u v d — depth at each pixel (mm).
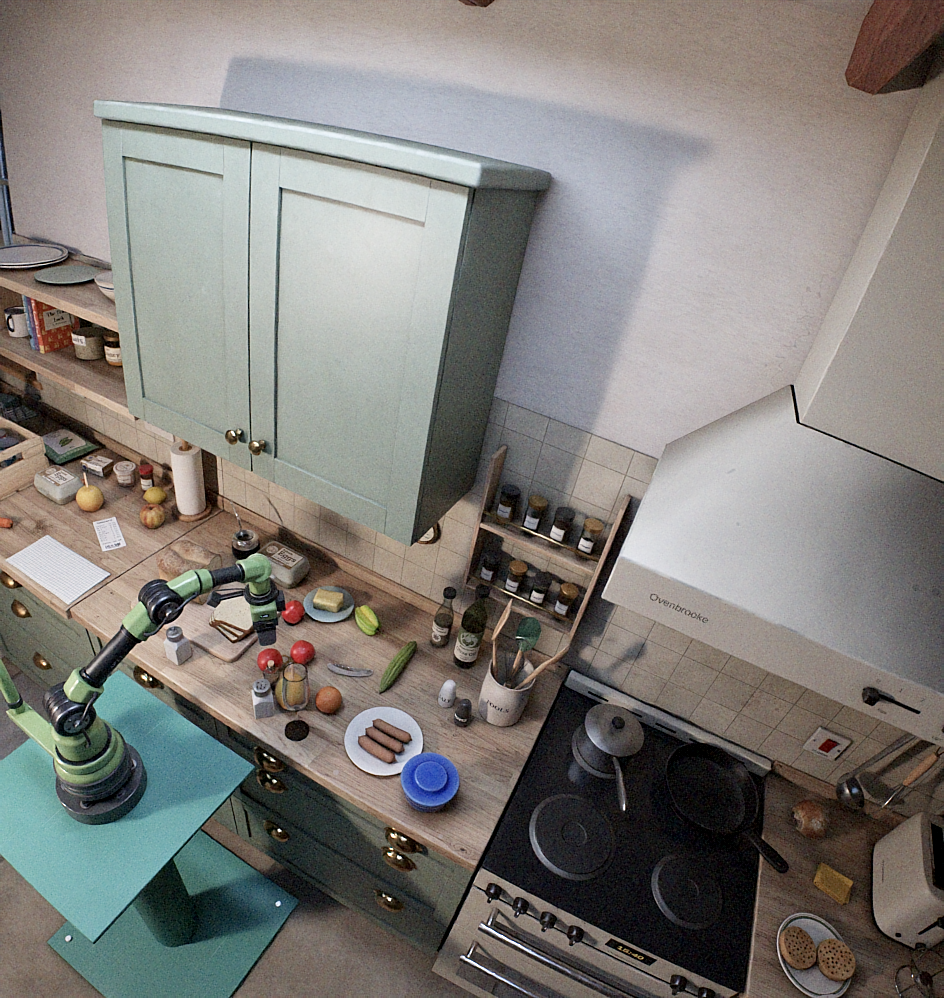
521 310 1190
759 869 1238
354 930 1736
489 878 1172
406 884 1426
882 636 741
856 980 1042
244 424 1228
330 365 1069
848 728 1308
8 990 1334
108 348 1589
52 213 1633
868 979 1045
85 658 1633
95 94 1355
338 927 1733
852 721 1295
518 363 1250
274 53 1123
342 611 1635
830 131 823
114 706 1258
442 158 781
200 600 1511
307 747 1283
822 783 1408
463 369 1068
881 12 521
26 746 1124
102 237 1588
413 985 1637
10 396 2137
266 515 1827
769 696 1362
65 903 910
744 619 782
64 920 1535
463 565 1574
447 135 1075
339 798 1333
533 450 1320
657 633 1414
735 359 1060
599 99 941
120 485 1889
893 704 742
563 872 1164
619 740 1355
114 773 1021
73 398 2010
